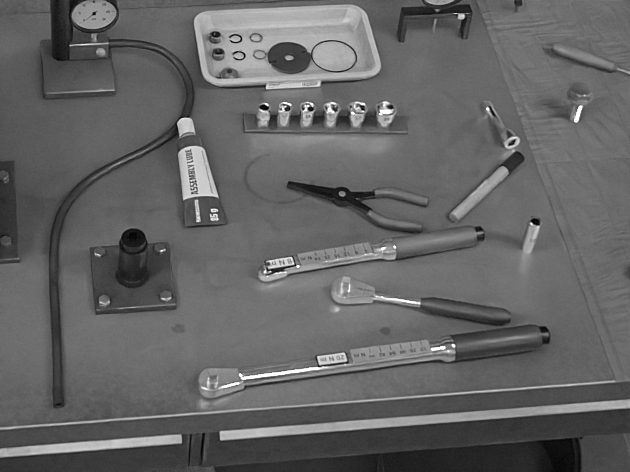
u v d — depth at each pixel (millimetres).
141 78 2019
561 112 2007
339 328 1748
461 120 1990
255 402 1673
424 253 1820
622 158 1953
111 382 1684
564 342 1748
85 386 1679
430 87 2031
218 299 1770
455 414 1742
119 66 2033
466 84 2037
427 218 1870
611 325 1766
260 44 2071
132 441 1701
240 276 1795
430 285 1797
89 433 1661
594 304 1787
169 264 1790
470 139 1967
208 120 1971
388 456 2373
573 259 1833
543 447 2393
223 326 1743
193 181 1867
